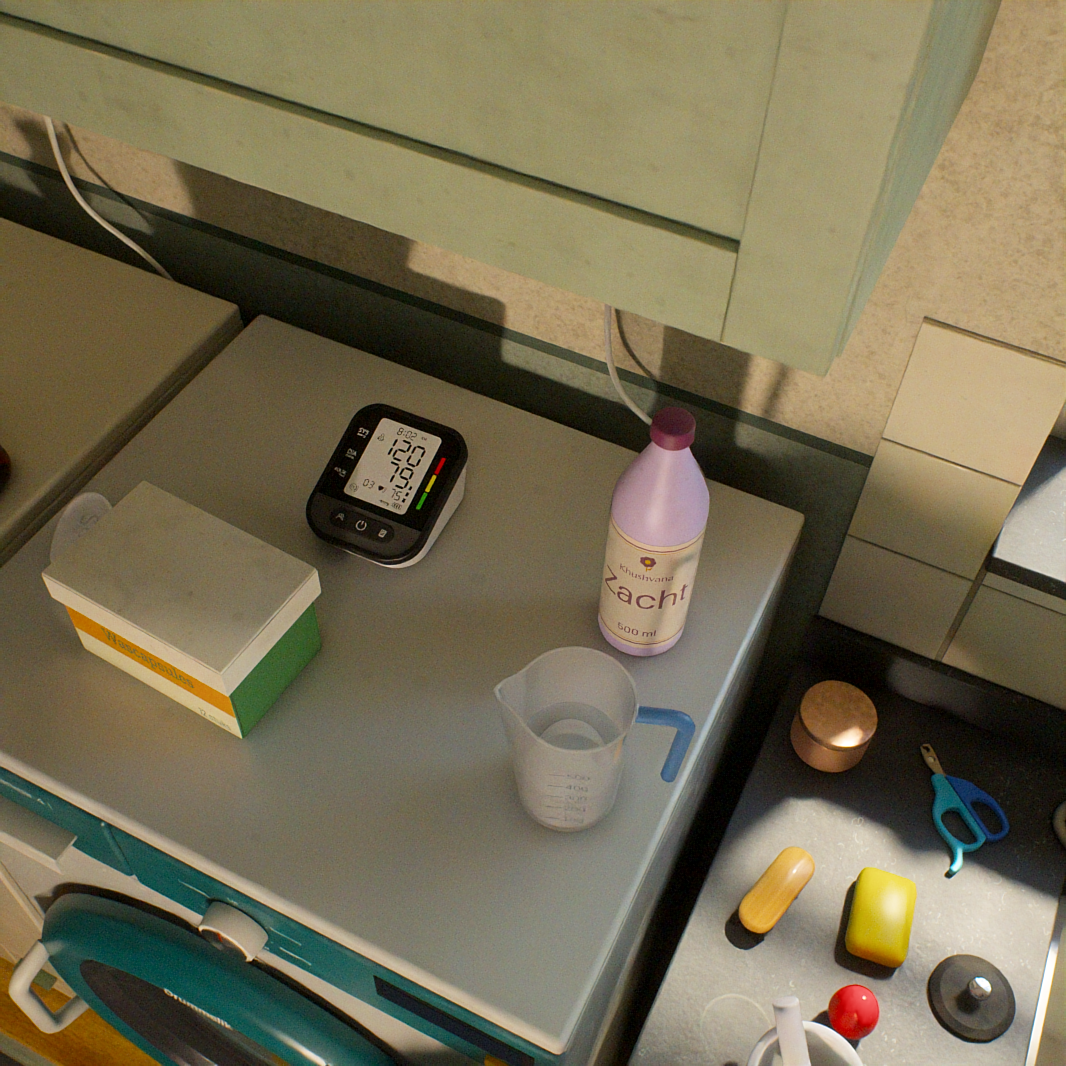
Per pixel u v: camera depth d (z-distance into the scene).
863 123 0.480
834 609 1.216
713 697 0.942
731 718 1.138
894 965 1.044
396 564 0.994
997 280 0.890
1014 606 1.104
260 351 1.182
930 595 1.141
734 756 1.504
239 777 0.877
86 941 1.008
